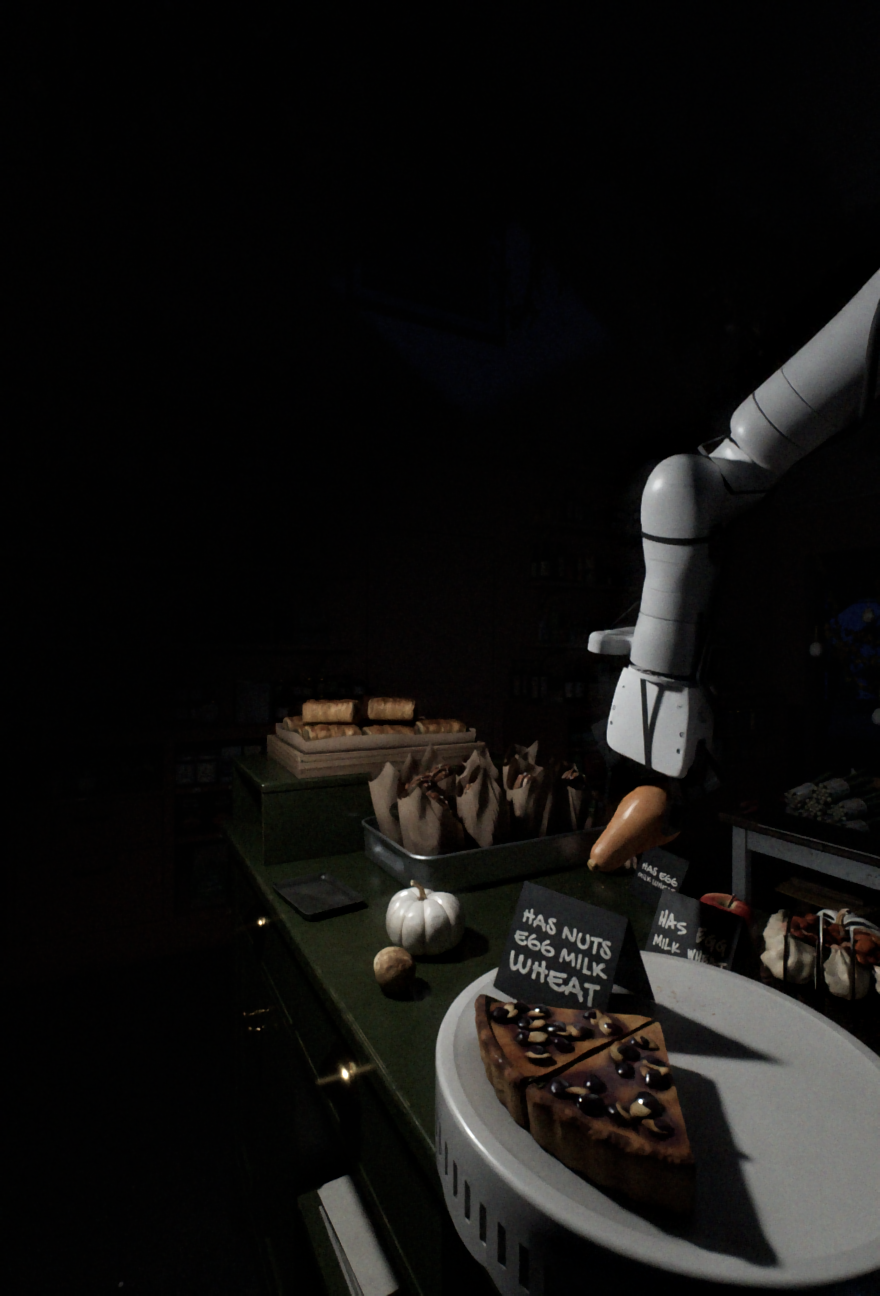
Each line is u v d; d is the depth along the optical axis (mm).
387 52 1671
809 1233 291
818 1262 276
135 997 2277
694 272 2220
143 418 3079
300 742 1216
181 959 2557
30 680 2843
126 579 3046
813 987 549
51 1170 1530
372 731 1264
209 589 3228
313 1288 937
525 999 474
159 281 3112
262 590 3356
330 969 759
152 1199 1452
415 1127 513
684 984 504
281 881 1009
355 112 3598
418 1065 585
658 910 719
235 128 1519
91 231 2972
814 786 1830
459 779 1095
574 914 480
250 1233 1198
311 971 773
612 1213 300
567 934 476
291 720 1366
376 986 721
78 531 2805
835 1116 364
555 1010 422
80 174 2941
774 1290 266
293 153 3428
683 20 3092
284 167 1601
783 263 2641
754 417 508
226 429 3266
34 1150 1590
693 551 563
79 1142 1616
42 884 2375
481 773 1045
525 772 1159
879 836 1645
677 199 2190
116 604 3006
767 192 3497
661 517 569
